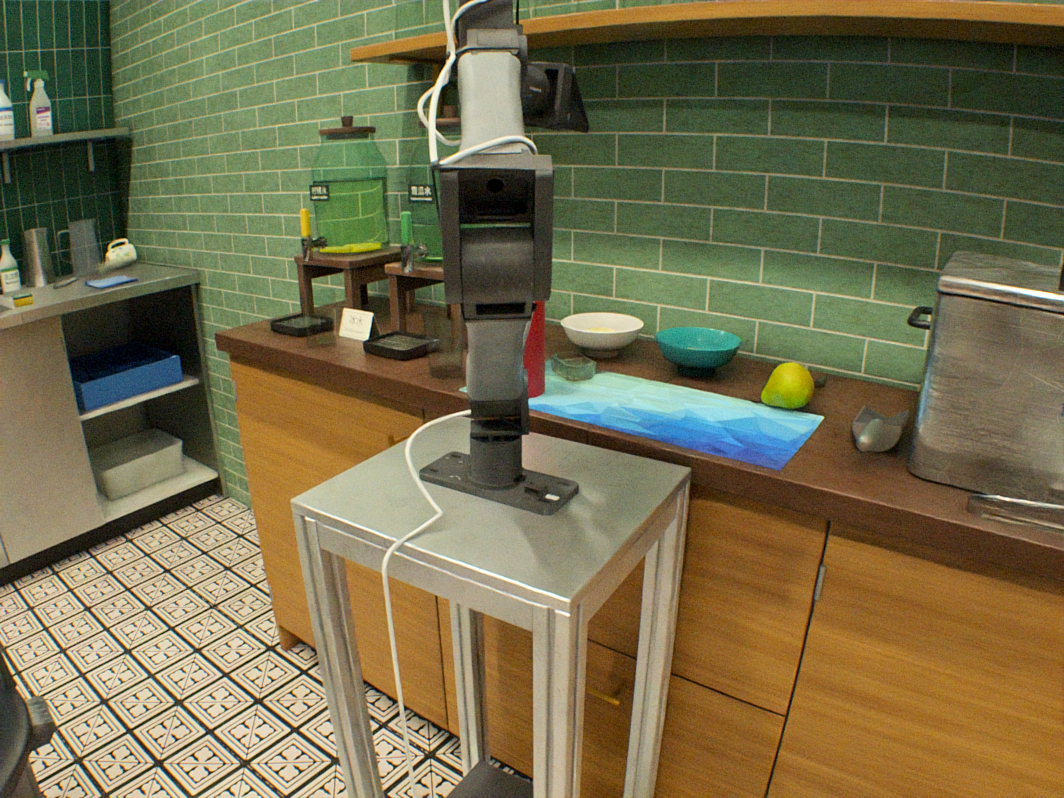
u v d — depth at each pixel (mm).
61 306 1995
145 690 1669
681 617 1015
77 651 1787
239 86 1971
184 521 2524
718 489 887
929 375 779
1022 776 747
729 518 922
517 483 838
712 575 963
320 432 1428
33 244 2261
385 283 1816
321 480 1477
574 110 867
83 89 2391
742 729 1004
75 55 2321
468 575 695
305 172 1888
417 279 1460
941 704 800
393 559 753
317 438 1441
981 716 768
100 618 1942
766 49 1100
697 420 1004
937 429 782
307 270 1592
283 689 1716
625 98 1283
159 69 2231
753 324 1268
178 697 1658
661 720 1028
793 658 919
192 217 2321
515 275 563
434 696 1467
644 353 1325
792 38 1068
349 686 908
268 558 1739
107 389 2294
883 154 1043
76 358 2521
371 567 778
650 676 990
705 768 1070
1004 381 718
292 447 1511
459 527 762
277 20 1792
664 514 836
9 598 1990
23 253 2267
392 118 1643
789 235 1180
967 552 711
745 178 1196
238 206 2129
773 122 1135
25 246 2256
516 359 706
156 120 2322
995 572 722
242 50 1919
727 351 1143
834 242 1136
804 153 1120
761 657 950
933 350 768
